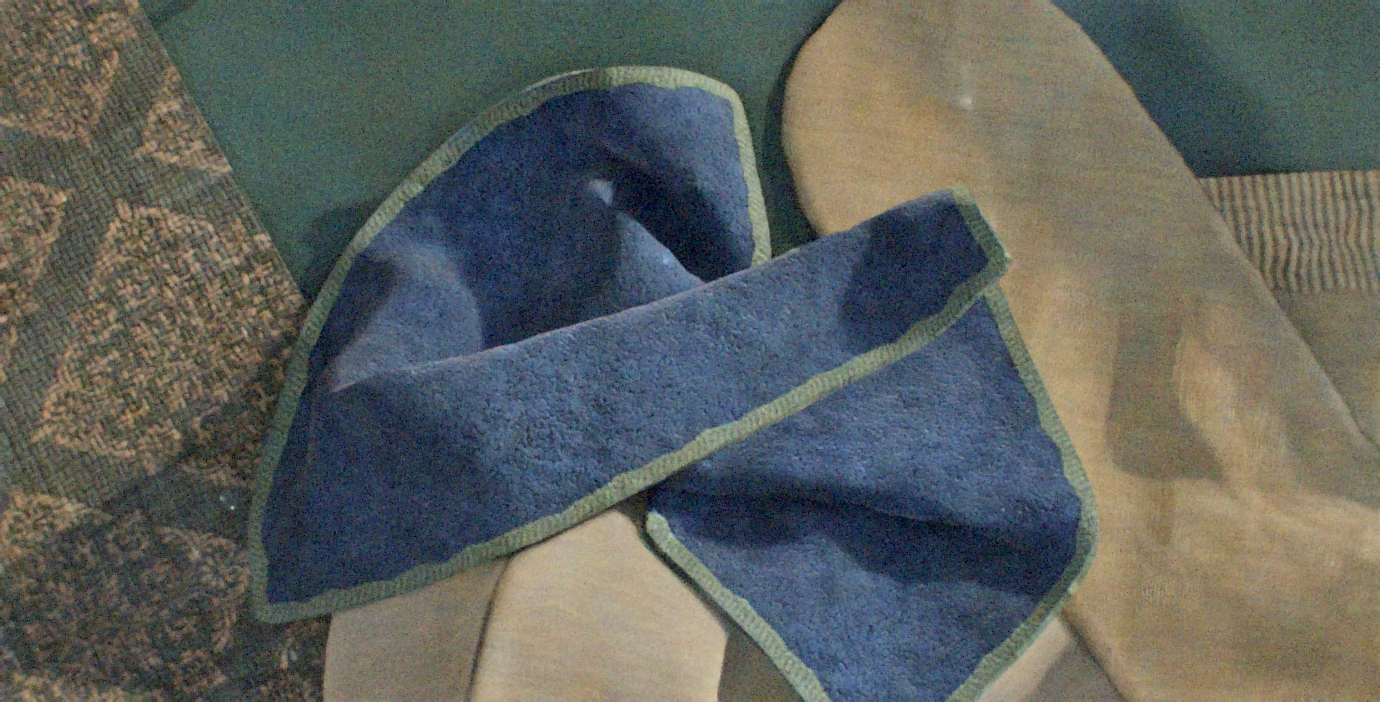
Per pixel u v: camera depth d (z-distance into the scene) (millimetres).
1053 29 533
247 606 508
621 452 486
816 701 465
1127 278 510
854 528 487
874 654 474
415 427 486
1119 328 507
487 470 485
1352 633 471
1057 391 502
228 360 528
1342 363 499
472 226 531
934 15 537
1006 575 484
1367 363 499
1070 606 479
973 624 477
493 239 530
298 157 545
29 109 555
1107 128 522
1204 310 501
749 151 528
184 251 538
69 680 507
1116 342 506
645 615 470
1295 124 521
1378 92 521
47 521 520
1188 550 479
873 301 510
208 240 538
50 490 522
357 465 497
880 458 484
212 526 515
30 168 550
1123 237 513
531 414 487
